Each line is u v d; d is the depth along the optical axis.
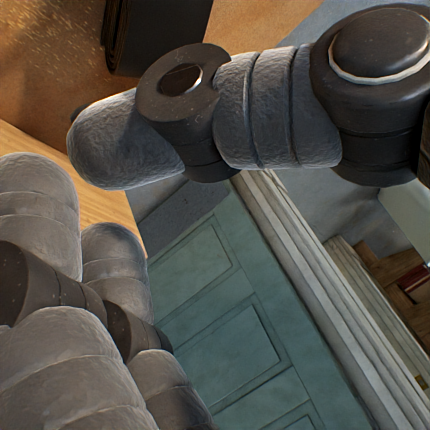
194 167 0.100
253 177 1.579
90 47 0.270
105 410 0.051
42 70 0.269
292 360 1.211
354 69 0.071
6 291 0.060
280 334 1.259
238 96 0.084
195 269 1.528
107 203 0.325
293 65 0.081
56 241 0.072
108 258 0.099
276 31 0.316
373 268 2.751
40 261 0.066
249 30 0.306
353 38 0.073
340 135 0.081
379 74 0.070
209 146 0.093
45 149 0.302
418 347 2.191
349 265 2.525
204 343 1.399
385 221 2.797
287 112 0.081
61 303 0.065
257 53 0.090
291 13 0.309
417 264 2.609
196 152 0.095
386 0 1.438
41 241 0.069
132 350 0.083
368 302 2.401
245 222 1.473
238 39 0.308
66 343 0.056
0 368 0.052
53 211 0.075
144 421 0.053
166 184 1.694
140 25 0.224
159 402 0.076
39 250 0.068
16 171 0.076
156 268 1.637
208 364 1.363
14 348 0.054
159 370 0.082
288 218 1.443
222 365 1.334
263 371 1.251
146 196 1.701
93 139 0.096
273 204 1.487
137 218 1.781
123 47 0.229
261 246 1.402
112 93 0.301
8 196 0.073
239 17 0.295
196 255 1.548
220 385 1.314
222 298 1.418
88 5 0.251
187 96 0.088
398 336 2.245
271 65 0.083
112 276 0.096
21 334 0.056
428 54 0.069
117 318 0.087
